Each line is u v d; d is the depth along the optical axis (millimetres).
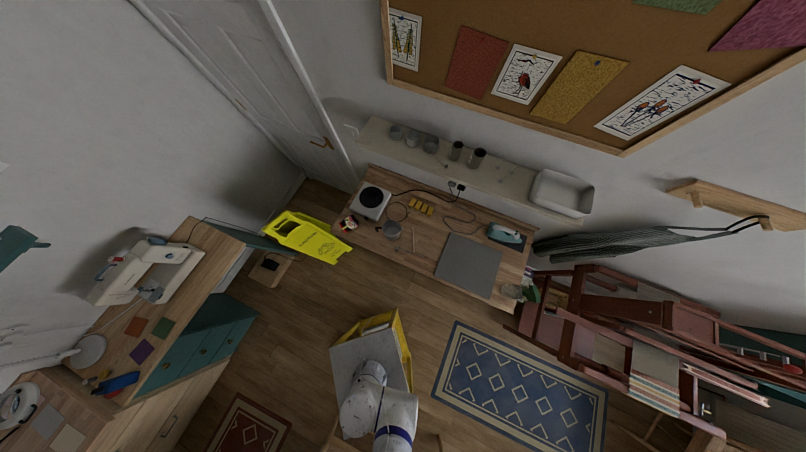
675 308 771
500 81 506
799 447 1134
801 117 361
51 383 1005
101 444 1000
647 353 1000
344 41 599
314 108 993
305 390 1650
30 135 768
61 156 846
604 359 1699
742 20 292
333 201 2218
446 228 1169
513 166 751
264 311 1852
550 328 1624
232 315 1610
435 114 705
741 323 1150
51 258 930
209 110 1243
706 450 1164
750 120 391
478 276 1065
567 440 1523
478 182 730
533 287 826
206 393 1561
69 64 780
